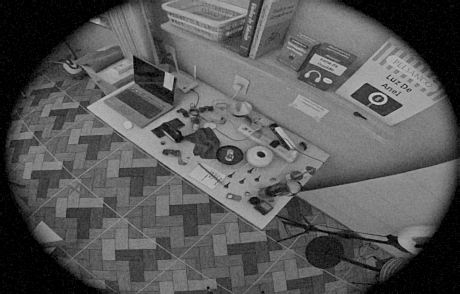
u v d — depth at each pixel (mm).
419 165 684
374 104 482
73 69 1749
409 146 648
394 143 685
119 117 964
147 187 1541
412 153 664
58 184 1463
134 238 1368
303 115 877
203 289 1264
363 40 449
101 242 1325
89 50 1868
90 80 1939
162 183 1567
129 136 926
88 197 1453
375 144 753
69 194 1442
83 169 1541
